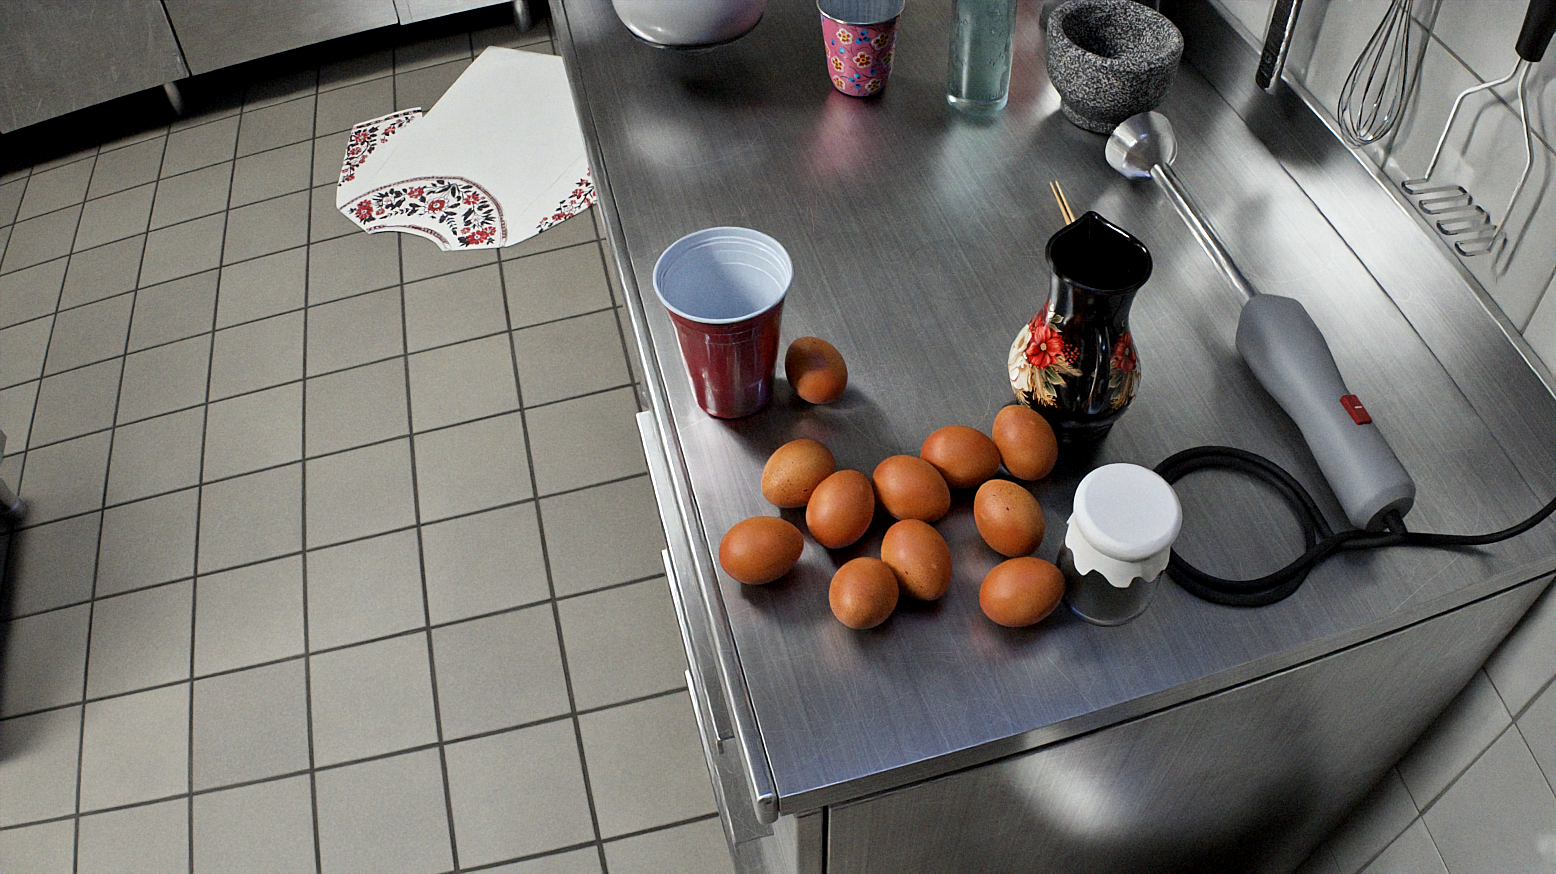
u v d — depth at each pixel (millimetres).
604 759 1680
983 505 769
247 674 1787
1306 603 752
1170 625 749
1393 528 750
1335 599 752
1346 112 947
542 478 2006
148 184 2636
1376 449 761
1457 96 800
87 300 2383
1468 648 856
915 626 760
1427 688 900
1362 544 763
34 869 1576
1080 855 957
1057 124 1088
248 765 1687
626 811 1629
